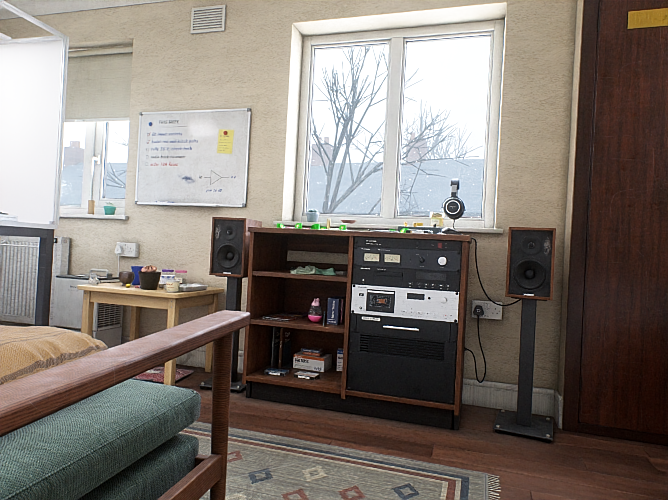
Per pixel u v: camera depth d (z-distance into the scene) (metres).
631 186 2.162
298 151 3.055
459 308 2.105
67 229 3.351
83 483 0.748
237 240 2.554
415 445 1.952
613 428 2.163
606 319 2.179
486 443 2.014
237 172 2.963
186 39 3.106
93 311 2.924
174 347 0.803
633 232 2.156
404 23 2.822
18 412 0.514
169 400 1.020
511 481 1.683
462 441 2.021
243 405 2.327
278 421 2.138
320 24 2.888
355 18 2.792
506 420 2.248
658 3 2.150
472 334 2.547
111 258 3.238
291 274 2.347
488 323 2.524
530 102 2.490
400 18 2.765
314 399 2.343
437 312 2.146
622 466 1.864
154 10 3.182
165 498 0.871
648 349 2.129
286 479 1.597
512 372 2.485
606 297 2.181
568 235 2.316
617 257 2.172
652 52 2.152
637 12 2.171
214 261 2.575
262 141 2.932
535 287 2.106
